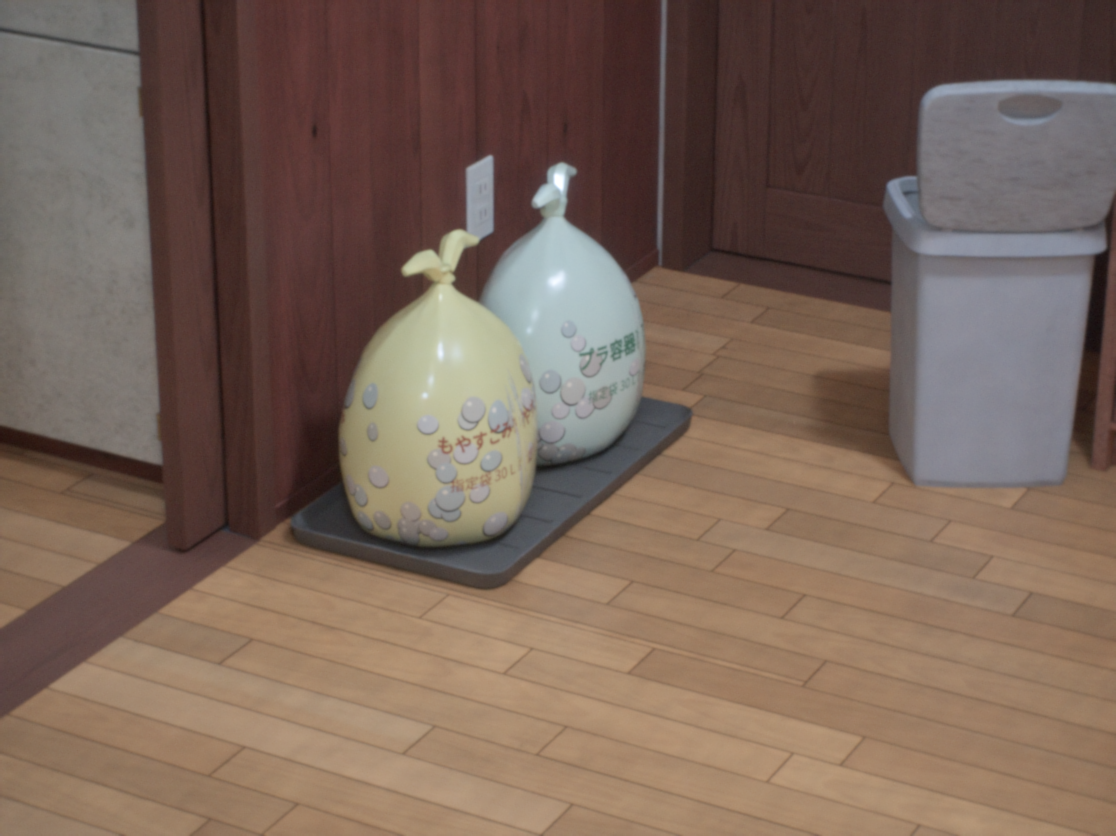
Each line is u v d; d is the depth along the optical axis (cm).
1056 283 384.6
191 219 363.6
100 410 392.7
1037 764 329.7
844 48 459.9
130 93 370.1
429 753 331.5
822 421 419.7
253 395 374.3
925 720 338.9
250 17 355.9
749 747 333.0
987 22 446.2
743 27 466.4
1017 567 376.1
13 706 341.2
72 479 400.2
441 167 407.7
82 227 382.4
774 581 372.1
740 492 397.1
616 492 397.0
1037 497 395.9
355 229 390.0
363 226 391.7
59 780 325.7
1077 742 334.3
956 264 383.2
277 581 371.6
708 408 423.9
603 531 385.6
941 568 375.8
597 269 396.5
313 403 389.3
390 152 394.2
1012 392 391.6
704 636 358.1
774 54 466.4
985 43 447.7
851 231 470.2
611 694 344.4
